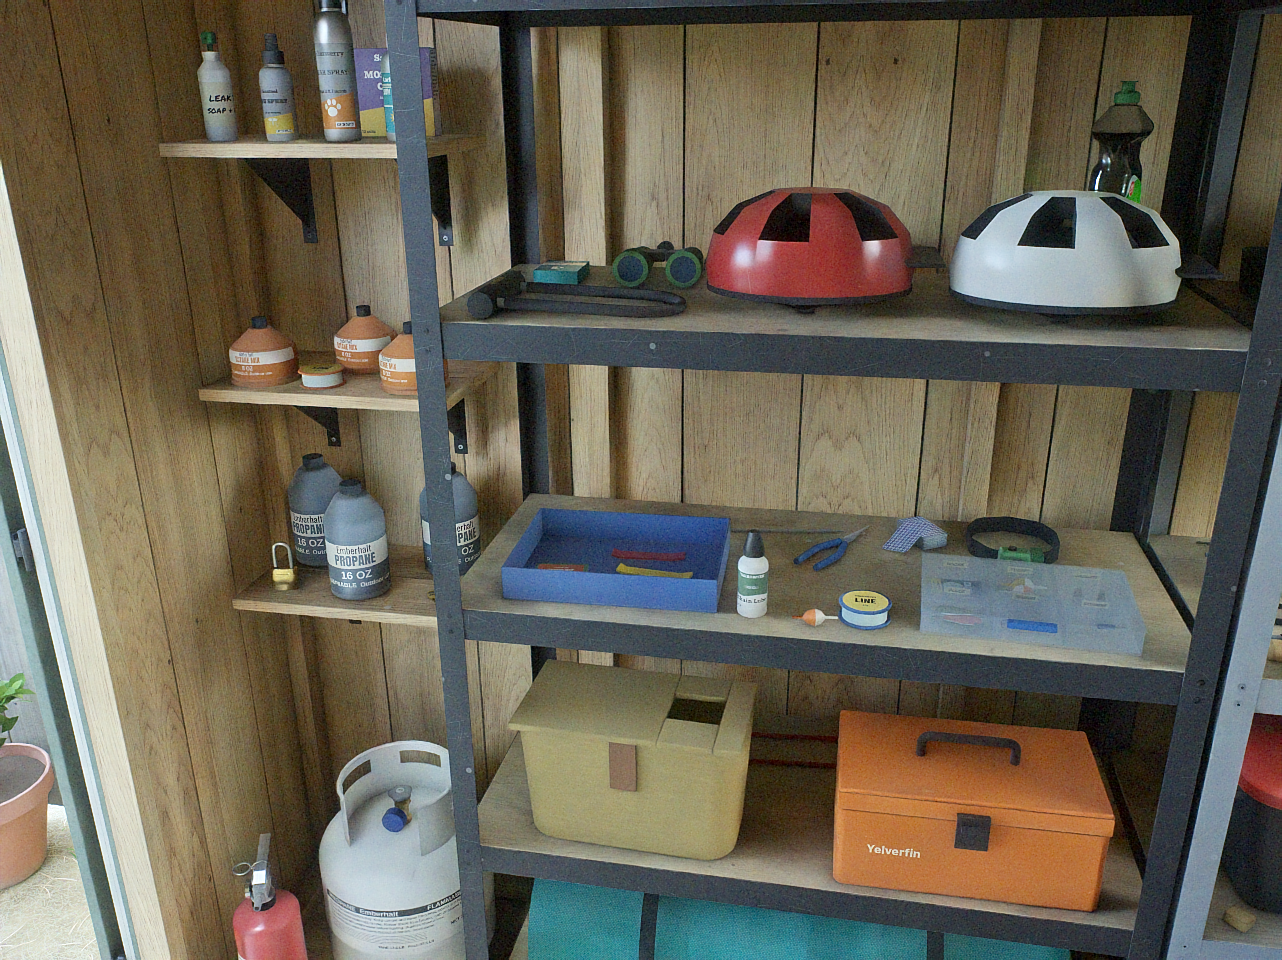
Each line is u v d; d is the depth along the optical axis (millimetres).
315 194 1821
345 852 1890
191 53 1702
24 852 2276
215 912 1923
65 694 1562
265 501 2004
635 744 1509
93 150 1499
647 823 1573
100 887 1709
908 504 1810
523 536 1582
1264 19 1467
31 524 1464
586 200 1687
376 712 2187
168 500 1715
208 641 1849
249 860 2027
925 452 1772
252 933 1751
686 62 1631
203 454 1801
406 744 2024
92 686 1543
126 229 1577
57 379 1392
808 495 1839
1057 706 1887
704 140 1666
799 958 1675
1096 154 1566
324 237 1846
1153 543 1658
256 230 1848
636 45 1637
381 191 1797
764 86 1622
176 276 1700
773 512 1789
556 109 1694
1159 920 1430
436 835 1884
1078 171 1578
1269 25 1468
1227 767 1334
